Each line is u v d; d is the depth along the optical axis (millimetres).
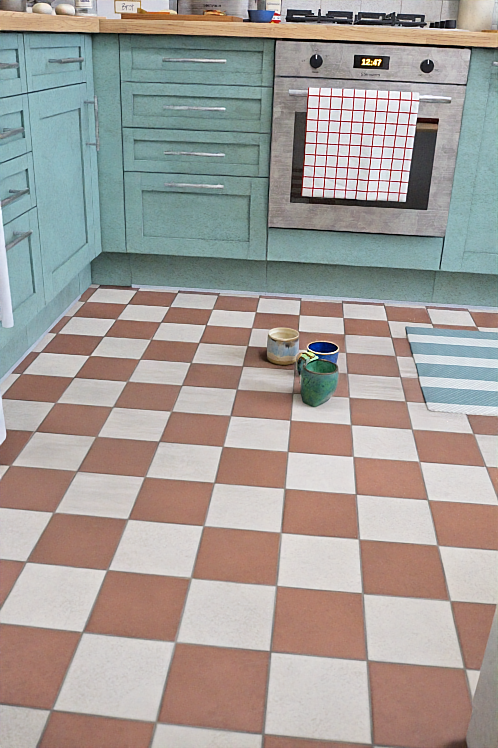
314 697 1034
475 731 931
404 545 1357
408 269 2544
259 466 1593
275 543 1352
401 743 968
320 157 2254
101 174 2443
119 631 1139
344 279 2583
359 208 2383
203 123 2339
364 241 2452
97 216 2474
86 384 1933
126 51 2267
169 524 1394
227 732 977
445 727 992
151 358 2099
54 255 2102
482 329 2396
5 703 1005
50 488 1490
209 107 2277
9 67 1575
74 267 2269
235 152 2376
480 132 2266
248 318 2419
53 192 2055
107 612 1176
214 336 2266
